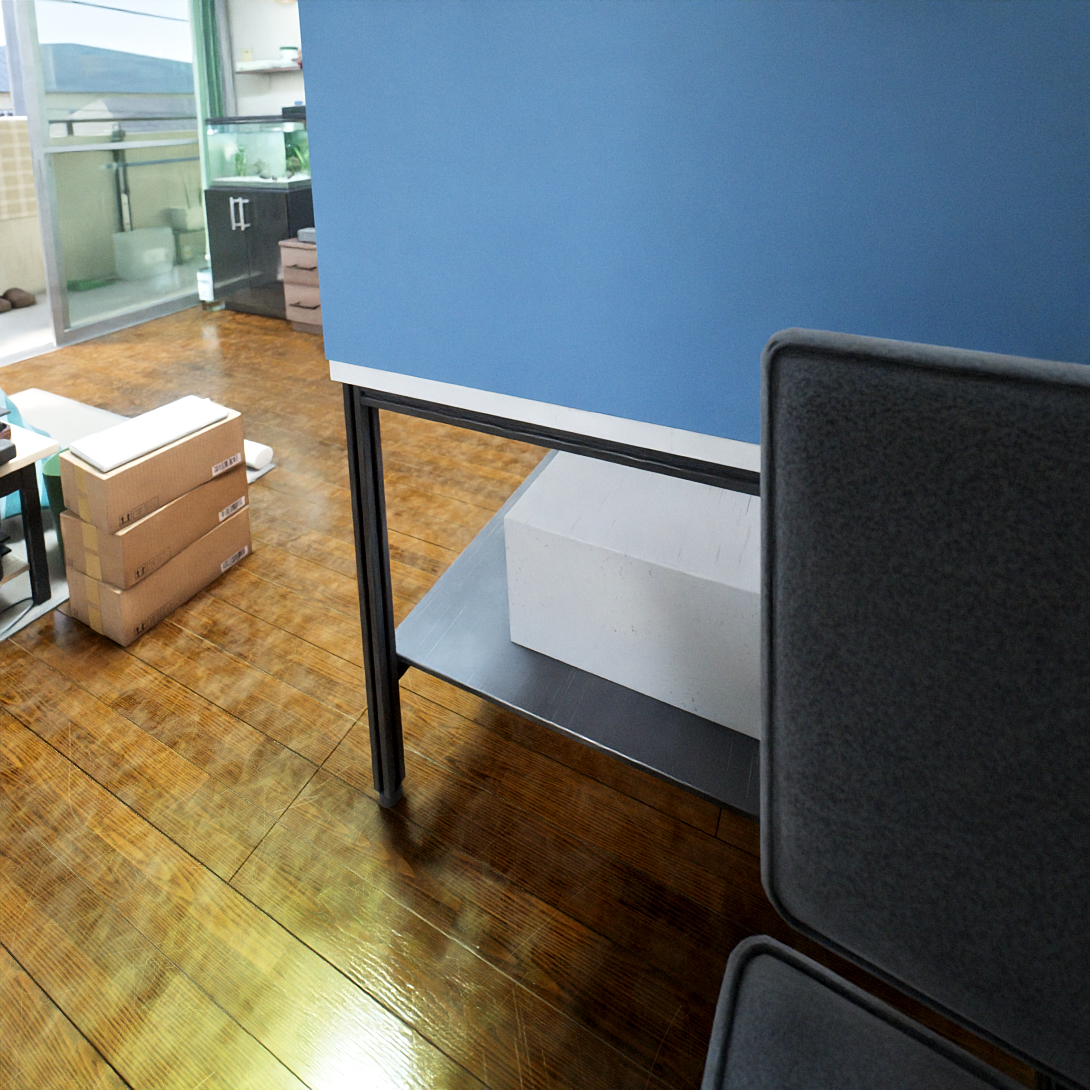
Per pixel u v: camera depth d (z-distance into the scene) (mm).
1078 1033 328
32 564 1242
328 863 807
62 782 917
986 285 484
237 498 1366
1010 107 467
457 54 677
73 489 1195
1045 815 334
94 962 718
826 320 538
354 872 797
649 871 788
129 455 1179
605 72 604
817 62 521
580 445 677
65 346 2744
